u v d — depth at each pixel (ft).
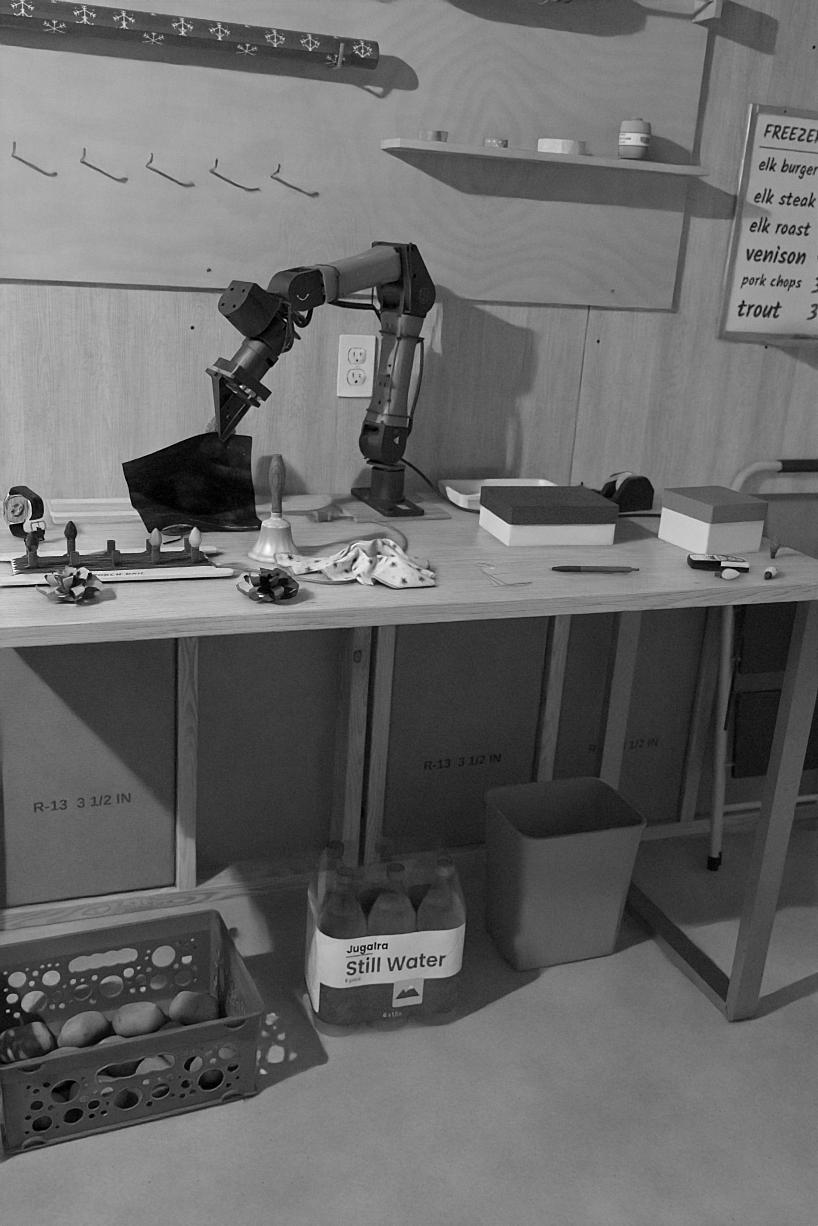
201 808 8.156
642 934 8.069
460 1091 6.490
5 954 6.552
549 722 8.609
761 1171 6.080
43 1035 6.464
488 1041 6.903
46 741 7.337
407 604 5.347
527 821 7.932
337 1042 6.806
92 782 7.533
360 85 6.625
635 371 7.879
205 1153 5.942
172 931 6.938
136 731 7.528
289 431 7.167
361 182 6.799
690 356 7.991
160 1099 6.112
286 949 7.629
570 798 8.012
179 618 4.978
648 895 8.551
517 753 8.653
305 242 6.797
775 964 7.838
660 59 7.197
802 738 6.632
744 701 8.698
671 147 7.409
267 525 5.831
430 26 6.656
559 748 8.758
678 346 7.933
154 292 6.630
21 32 5.960
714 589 5.930
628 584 5.887
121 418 6.789
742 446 8.379
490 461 7.713
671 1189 5.924
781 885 8.811
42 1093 5.804
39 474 6.728
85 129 6.205
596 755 8.598
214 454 6.216
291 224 6.736
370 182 6.817
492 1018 7.106
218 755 8.072
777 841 6.826
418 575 5.589
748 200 7.735
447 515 6.912
